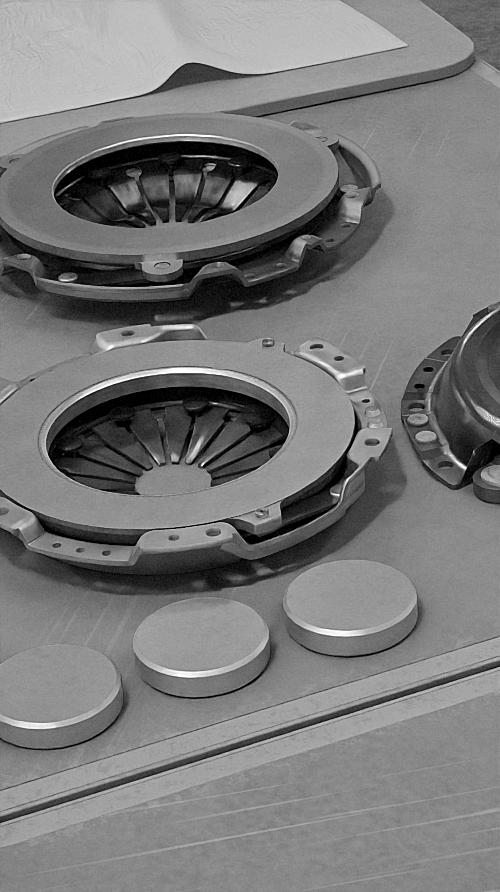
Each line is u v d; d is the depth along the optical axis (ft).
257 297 5.023
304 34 6.297
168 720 3.721
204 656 3.778
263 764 3.607
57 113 5.939
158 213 5.409
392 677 3.780
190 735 3.684
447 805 3.485
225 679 3.752
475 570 4.033
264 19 6.424
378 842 3.423
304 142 5.373
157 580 4.079
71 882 3.395
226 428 4.470
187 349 4.567
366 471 4.351
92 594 4.056
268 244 5.032
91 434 4.489
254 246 5.019
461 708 3.691
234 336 4.871
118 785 3.609
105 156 5.534
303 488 4.078
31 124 5.887
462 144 5.671
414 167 5.571
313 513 4.069
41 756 3.663
